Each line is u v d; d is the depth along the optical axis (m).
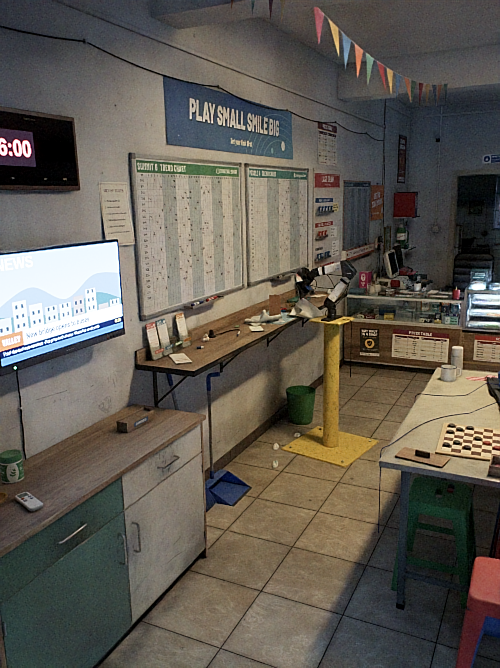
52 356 2.402
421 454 2.496
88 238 2.734
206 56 3.495
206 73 3.536
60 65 2.501
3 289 2.160
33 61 2.372
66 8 2.507
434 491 2.826
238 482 3.878
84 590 2.242
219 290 3.860
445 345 6.011
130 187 2.979
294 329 5.166
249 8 2.908
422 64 5.310
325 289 5.830
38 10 2.376
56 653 2.134
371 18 4.185
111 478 2.307
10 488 2.234
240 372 4.274
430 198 8.772
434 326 6.019
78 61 2.592
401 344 6.203
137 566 2.543
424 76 5.323
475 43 4.972
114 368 2.980
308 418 4.863
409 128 8.615
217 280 3.825
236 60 3.851
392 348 6.254
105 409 2.943
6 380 2.375
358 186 6.524
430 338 6.061
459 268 7.408
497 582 2.087
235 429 4.276
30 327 2.289
